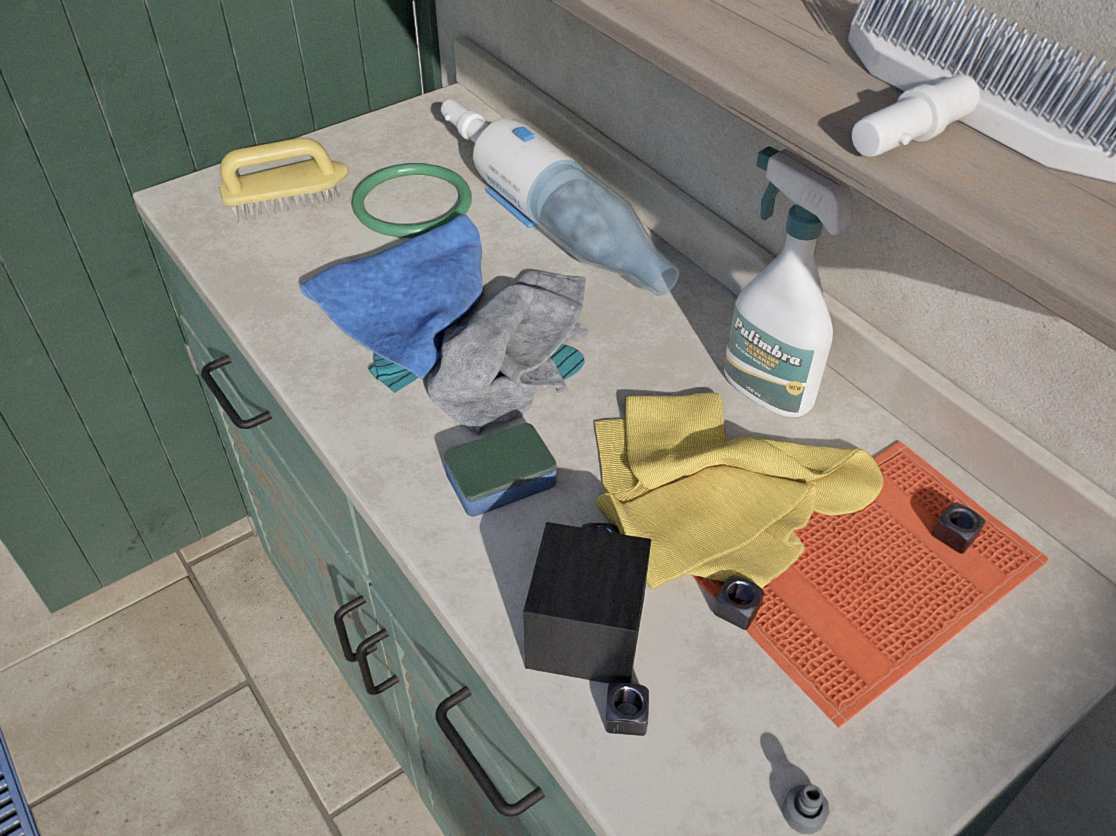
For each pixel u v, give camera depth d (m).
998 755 0.781
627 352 1.097
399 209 1.280
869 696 0.812
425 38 1.545
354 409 1.035
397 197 1.298
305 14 1.453
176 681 1.782
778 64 0.788
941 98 0.685
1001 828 1.223
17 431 1.584
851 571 0.896
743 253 1.118
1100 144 0.666
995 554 0.909
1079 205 0.657
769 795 0.758
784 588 0.883
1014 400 0.920
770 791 0.760
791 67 0.785
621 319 1.135
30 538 1.727
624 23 0.836
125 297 1.555
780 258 0.931
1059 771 1.090
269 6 1.414
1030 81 0.690
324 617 1.583
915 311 0.973
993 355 0.918
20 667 1.800
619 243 1.233
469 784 1.173
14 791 1.644
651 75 1.151
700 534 0.910
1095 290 0.597
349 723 1.730
